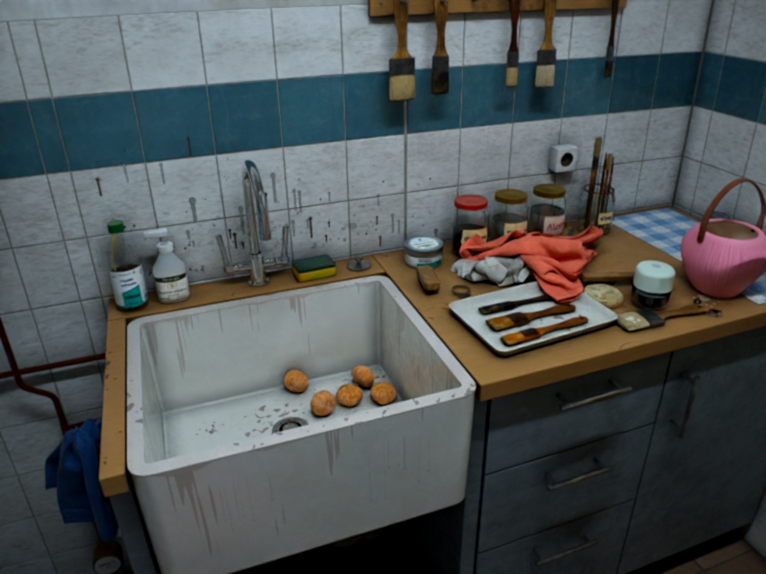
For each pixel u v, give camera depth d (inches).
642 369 51.02
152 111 50.28
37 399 57.41
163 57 48.84
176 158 52.59
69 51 46.34
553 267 56.16
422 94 57.90
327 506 43.06
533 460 51.20
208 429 54.50
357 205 60.50
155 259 55.70
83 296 54.81
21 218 50.20
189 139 52.27
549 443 50.87
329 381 60.60
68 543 65.62
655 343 48.62
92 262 53.85
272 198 57.13
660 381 52.61
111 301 55.16
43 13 44.75
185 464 37.29
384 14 52.78
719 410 57.90
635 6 61.77
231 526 40.73
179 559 40.42
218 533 40.60
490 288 56.52
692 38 65.90
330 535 44.50
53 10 44.89
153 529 38.88
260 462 39.15
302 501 41.99
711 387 55.77
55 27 45.34
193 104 51.17
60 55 46.24
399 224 63.08
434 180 62.31
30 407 57.50
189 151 52.69
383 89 56.37
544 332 48.98
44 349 55.63
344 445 41.04
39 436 59.09
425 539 62.77
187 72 49.95
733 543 72.94
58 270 53.06
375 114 57.13
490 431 47.66
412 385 54.38
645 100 67.24
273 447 38.98
